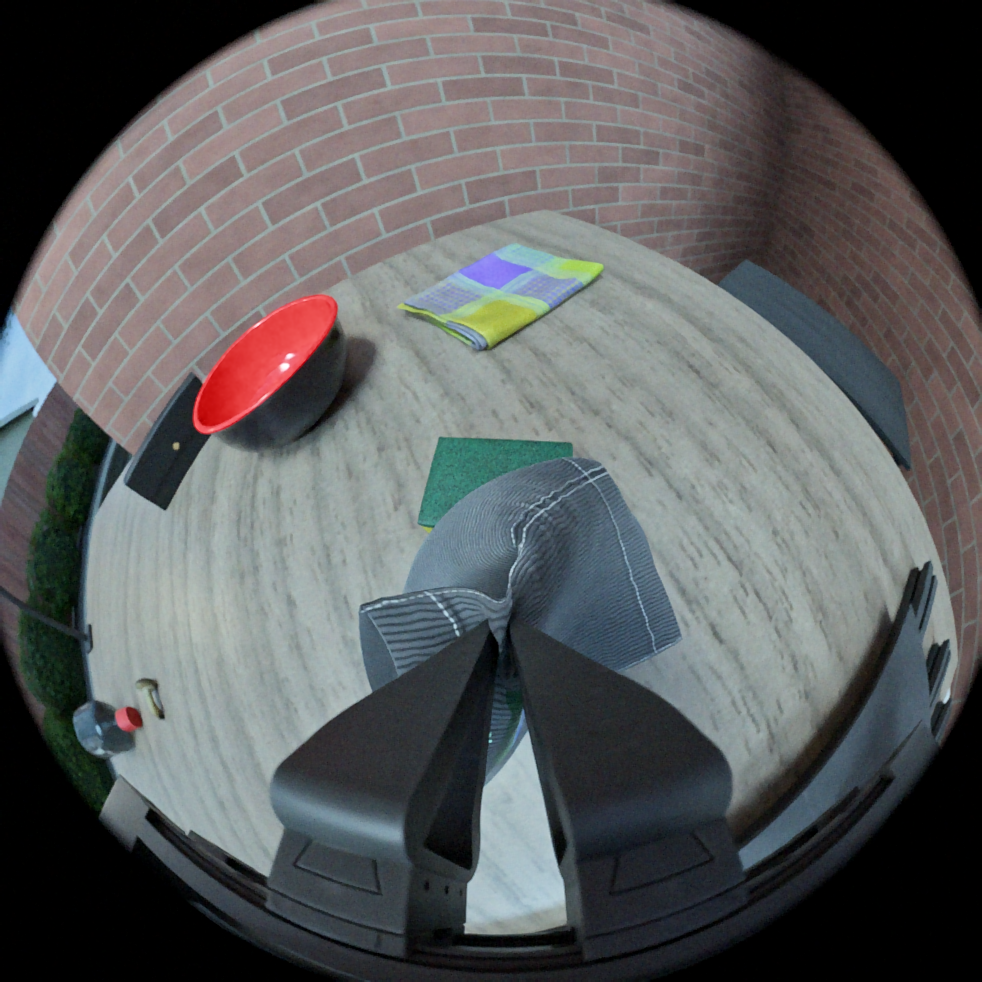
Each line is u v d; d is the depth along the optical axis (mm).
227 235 347
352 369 357
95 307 190
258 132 197
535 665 59
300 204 396
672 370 289
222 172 224
